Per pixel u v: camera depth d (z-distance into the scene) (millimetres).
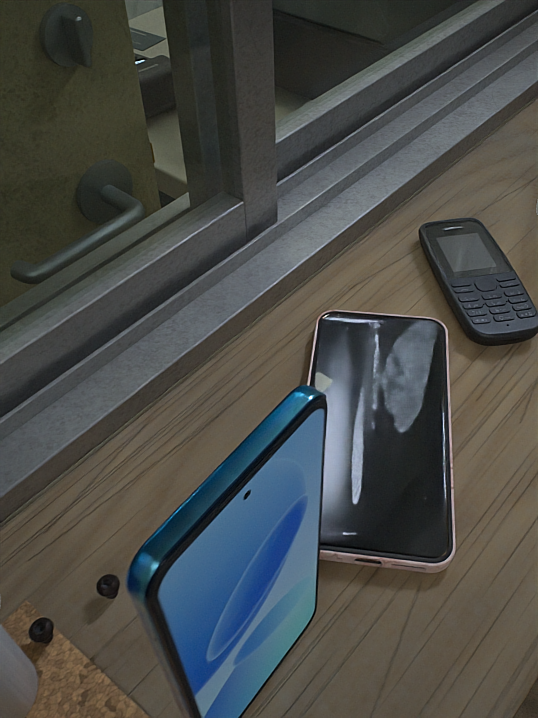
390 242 492
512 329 410
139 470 367
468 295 431
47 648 303
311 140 512
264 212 457
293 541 229
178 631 181
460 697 287
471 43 630
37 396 366
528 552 329
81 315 373
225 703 252
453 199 526
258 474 177
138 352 402
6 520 350
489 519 342
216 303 428
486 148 573
